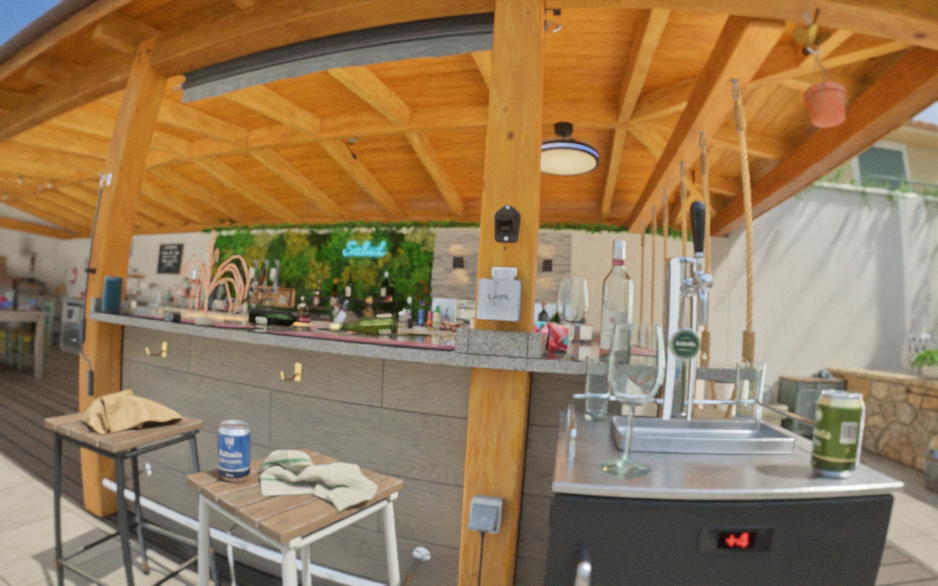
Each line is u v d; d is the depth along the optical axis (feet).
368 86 7.720
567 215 15.728
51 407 8.208
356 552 3.958
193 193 14.617
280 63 4.838
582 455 1.924
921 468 7.076
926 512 5.127
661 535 1.452
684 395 2.567
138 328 4.856
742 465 1.697
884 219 11.895
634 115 8.636
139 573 3.477
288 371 4.273
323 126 10.477
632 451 1.993
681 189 7.550
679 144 6.953
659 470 1.687
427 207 16.212
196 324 3.939
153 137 10.100
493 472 3.303
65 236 20.642
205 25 4.553
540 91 3.633
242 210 17.566
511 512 3.244
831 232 12.357
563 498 1.547
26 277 17.508
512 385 3.335
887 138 20.089
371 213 17.222
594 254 14.071
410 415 3.958
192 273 17.636
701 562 1.405
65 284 20.286
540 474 3.670
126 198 4.837
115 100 6.708
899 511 5.402
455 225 14.940
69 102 5.365
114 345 4.775
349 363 4.131
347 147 12.013
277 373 4.301
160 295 18.002
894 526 4.924
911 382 7.839
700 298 2.257
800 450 1.866
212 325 3.989
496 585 3.206
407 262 14.887
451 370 3.915
